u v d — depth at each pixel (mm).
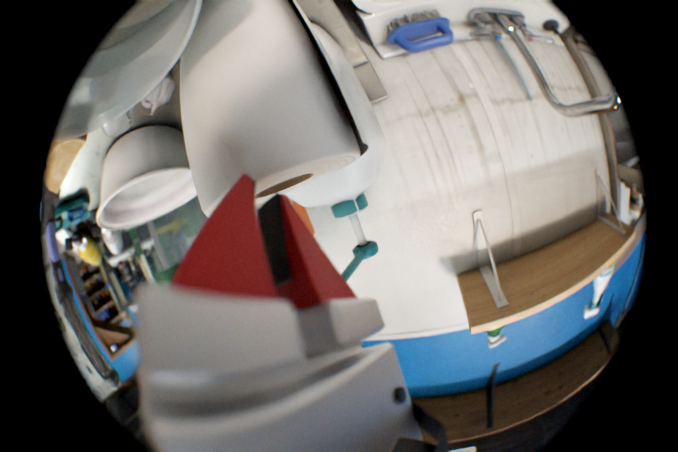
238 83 60
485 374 411
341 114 93
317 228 448
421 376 503
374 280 438
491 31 129
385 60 281
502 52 176
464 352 415
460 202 322
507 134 245
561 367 200
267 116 66
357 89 185
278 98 67
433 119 294
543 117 190
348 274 205
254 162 67
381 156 232
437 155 313
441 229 350
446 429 332
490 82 221
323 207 426
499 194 286
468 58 219
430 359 464
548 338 285
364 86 302
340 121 89
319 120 77
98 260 238
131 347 1175
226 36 53
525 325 320
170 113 177
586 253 141
